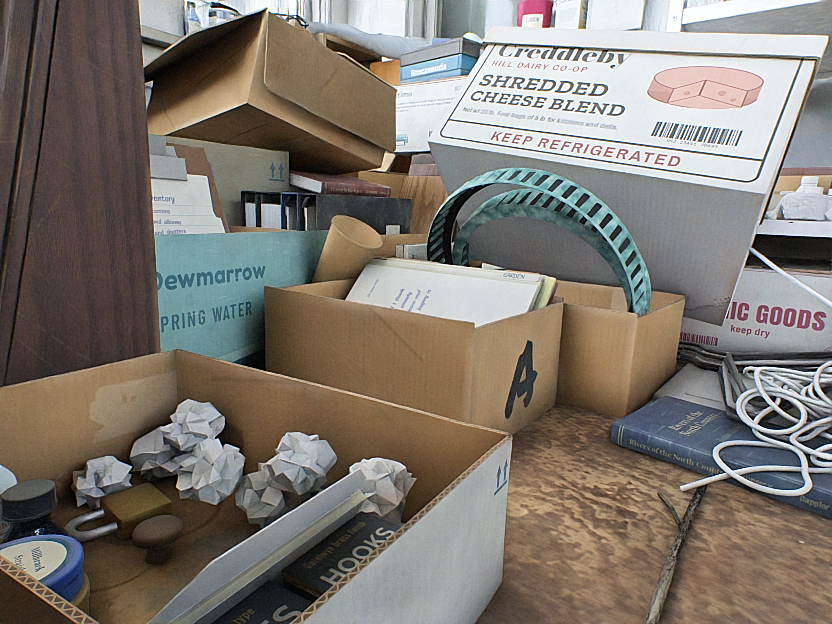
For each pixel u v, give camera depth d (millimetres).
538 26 1810
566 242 881
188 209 912
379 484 367
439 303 728
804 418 586
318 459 413
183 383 535
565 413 713
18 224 451
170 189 892
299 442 410
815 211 989
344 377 640
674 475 559
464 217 964
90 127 490
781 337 988
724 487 540
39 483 379
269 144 1269
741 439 596
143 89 527
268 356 719
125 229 528
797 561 431
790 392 614
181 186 912
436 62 1558
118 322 534
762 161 642
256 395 486
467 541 318
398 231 1207
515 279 702
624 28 1654
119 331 536
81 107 481
